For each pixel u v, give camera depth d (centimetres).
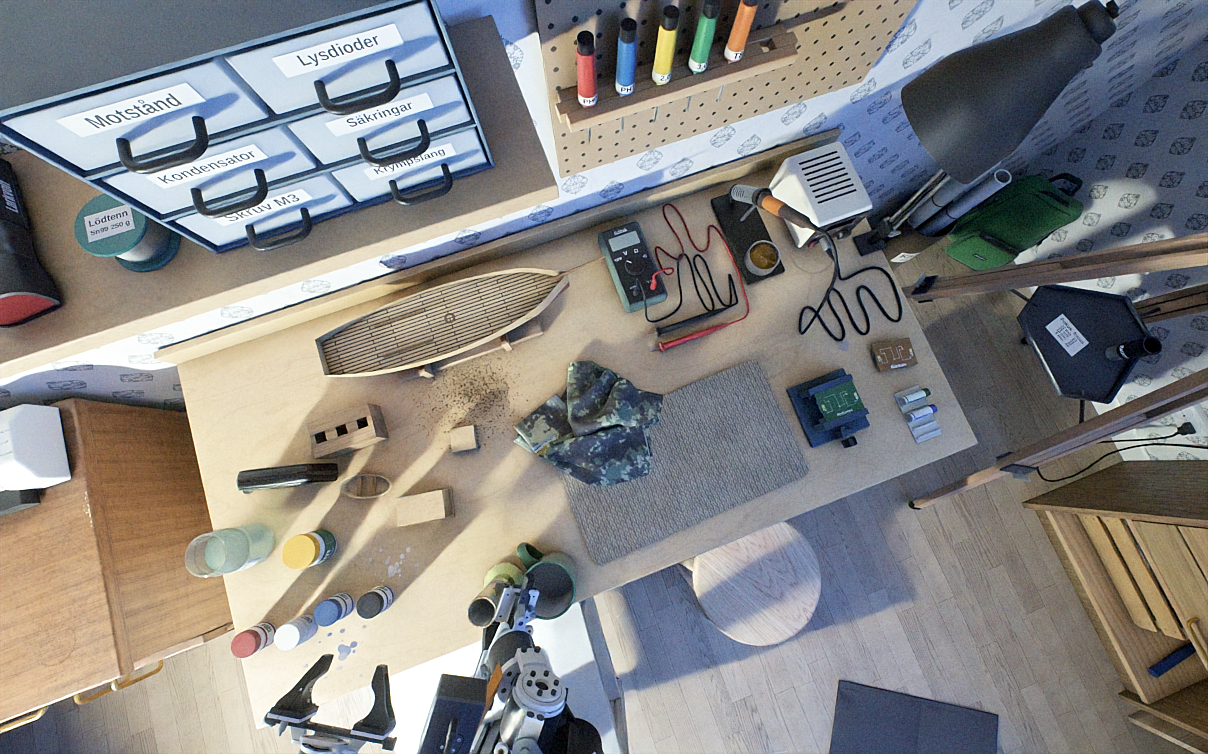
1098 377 103.1
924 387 81.0
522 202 39.8
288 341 80.4
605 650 129.9
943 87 45.0
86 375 76.3
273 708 59.7
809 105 76.3
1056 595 148.0
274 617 72.7
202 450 76.9
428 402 79.0
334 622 68.6
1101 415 95.1
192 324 73.3
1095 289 147.1
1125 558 134.5
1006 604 147.2
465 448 76.2
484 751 84.9
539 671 48.7
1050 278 95.5
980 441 156.2
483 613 64.1
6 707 68.1
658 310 82.6
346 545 74.7
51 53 23.7
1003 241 153.3
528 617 58.9
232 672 139.8
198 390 78.6
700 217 85.9
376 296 81.3
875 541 149.9
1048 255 156.9
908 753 138.8
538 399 79.4
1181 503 116.6
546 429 77.3
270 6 24.4
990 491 153.3
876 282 84.3
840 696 141.1
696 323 82.3
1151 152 123.6
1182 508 114.2
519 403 79.2
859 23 59.3
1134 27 90.2
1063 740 140.7
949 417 80.2
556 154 63.2
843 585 147.3
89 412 78.5
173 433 92.8
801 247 83.6
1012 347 162.1
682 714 140.0
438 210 38.8
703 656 143.0
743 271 83.2
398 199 36.9
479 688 44.0
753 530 76.3
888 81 77.8
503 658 51.6
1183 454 140.0
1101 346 104.4
